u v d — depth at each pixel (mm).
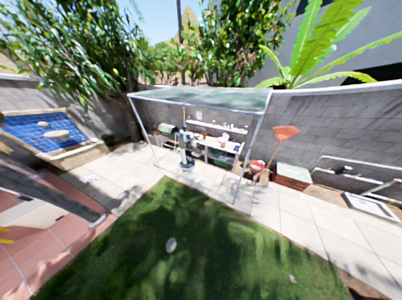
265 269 1945
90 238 2360
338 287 1908
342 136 2464
